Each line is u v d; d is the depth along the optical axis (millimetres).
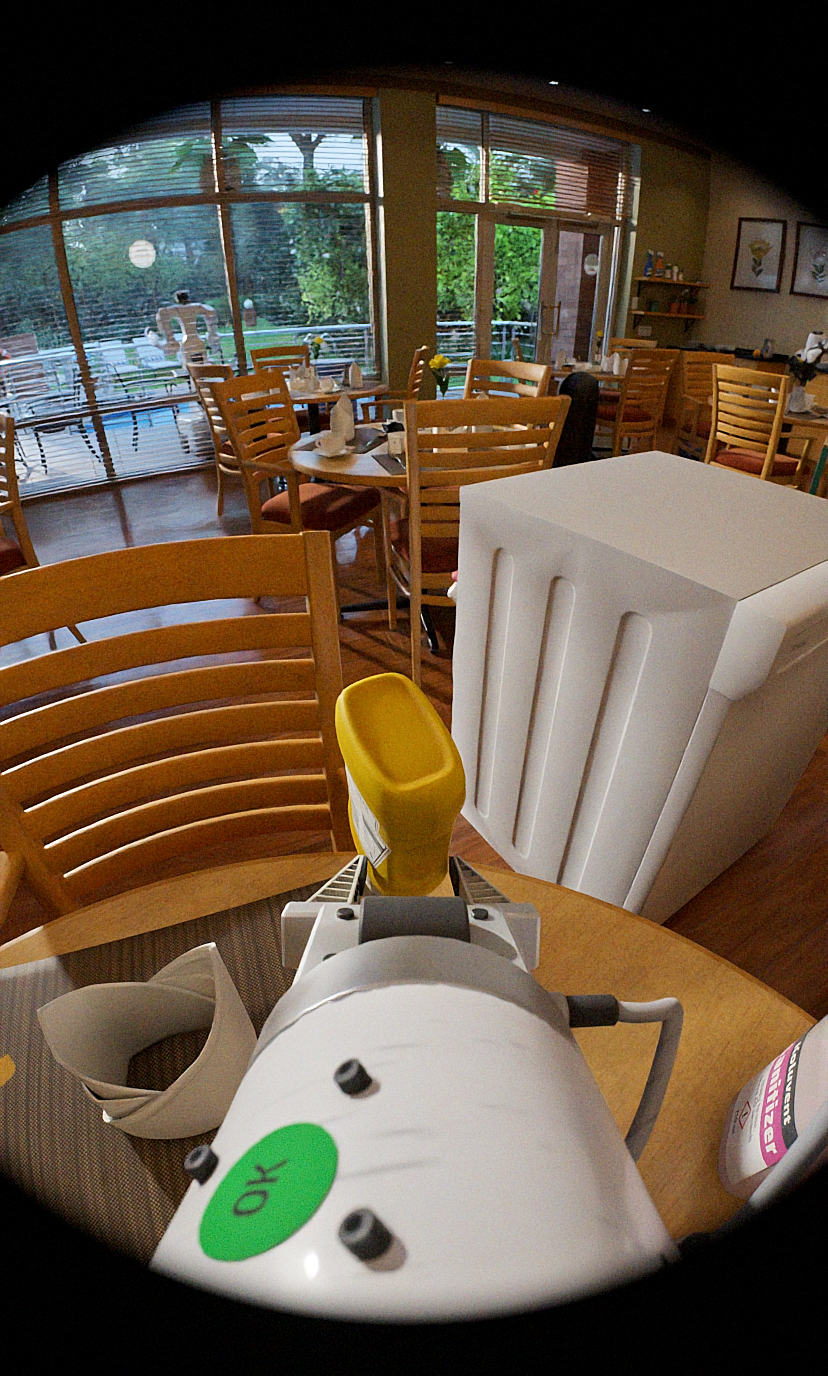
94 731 1833
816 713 1013
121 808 1548
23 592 558
